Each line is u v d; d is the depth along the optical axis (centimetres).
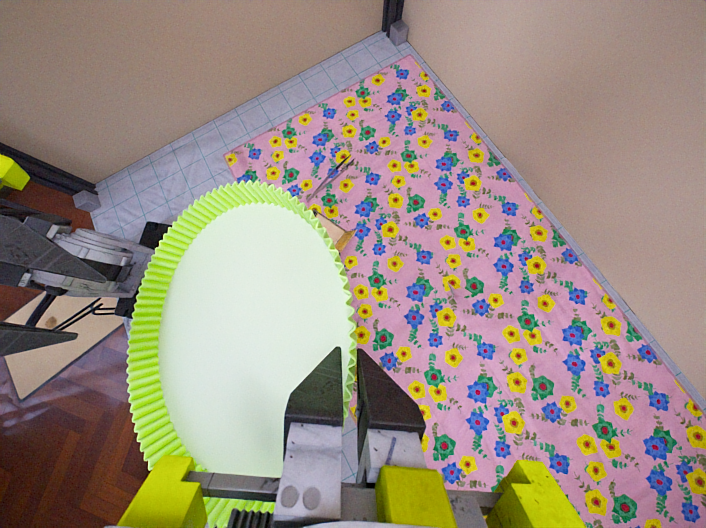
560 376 34.4
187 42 36.2
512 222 39.5
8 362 129.3
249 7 36.3
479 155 42.4
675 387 32.9
